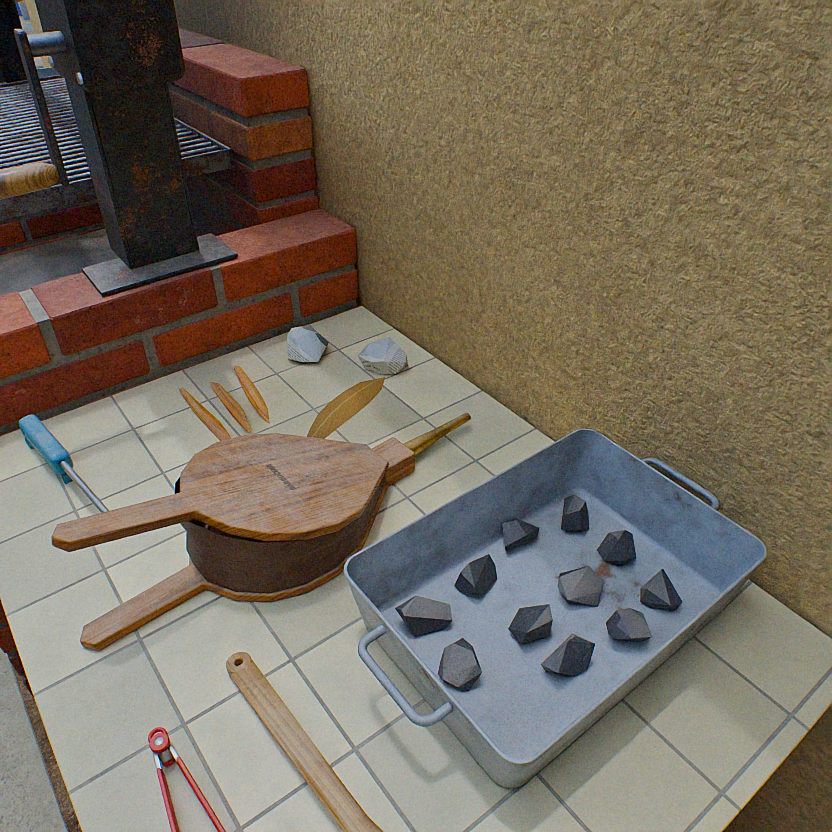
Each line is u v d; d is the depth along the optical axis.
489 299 0.900
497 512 0.742
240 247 1.035
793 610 0.692
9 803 1.338
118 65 0.688
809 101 0.501
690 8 0.544
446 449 0.880
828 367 0.568
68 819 1.323
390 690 0.538
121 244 0.944
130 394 0.969
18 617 0.672
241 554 0.647
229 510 0.652
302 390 0.979
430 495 0.814
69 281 0.945
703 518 0.692
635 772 0.558
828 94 0.488
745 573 0.617
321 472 0.748
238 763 0.562
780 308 0.583
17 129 1.187
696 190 0.605
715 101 0.559
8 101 1.350
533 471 0.754
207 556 0.672
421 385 0.991
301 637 0.660
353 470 0.766
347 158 1.046
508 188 0.794
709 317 0.644
